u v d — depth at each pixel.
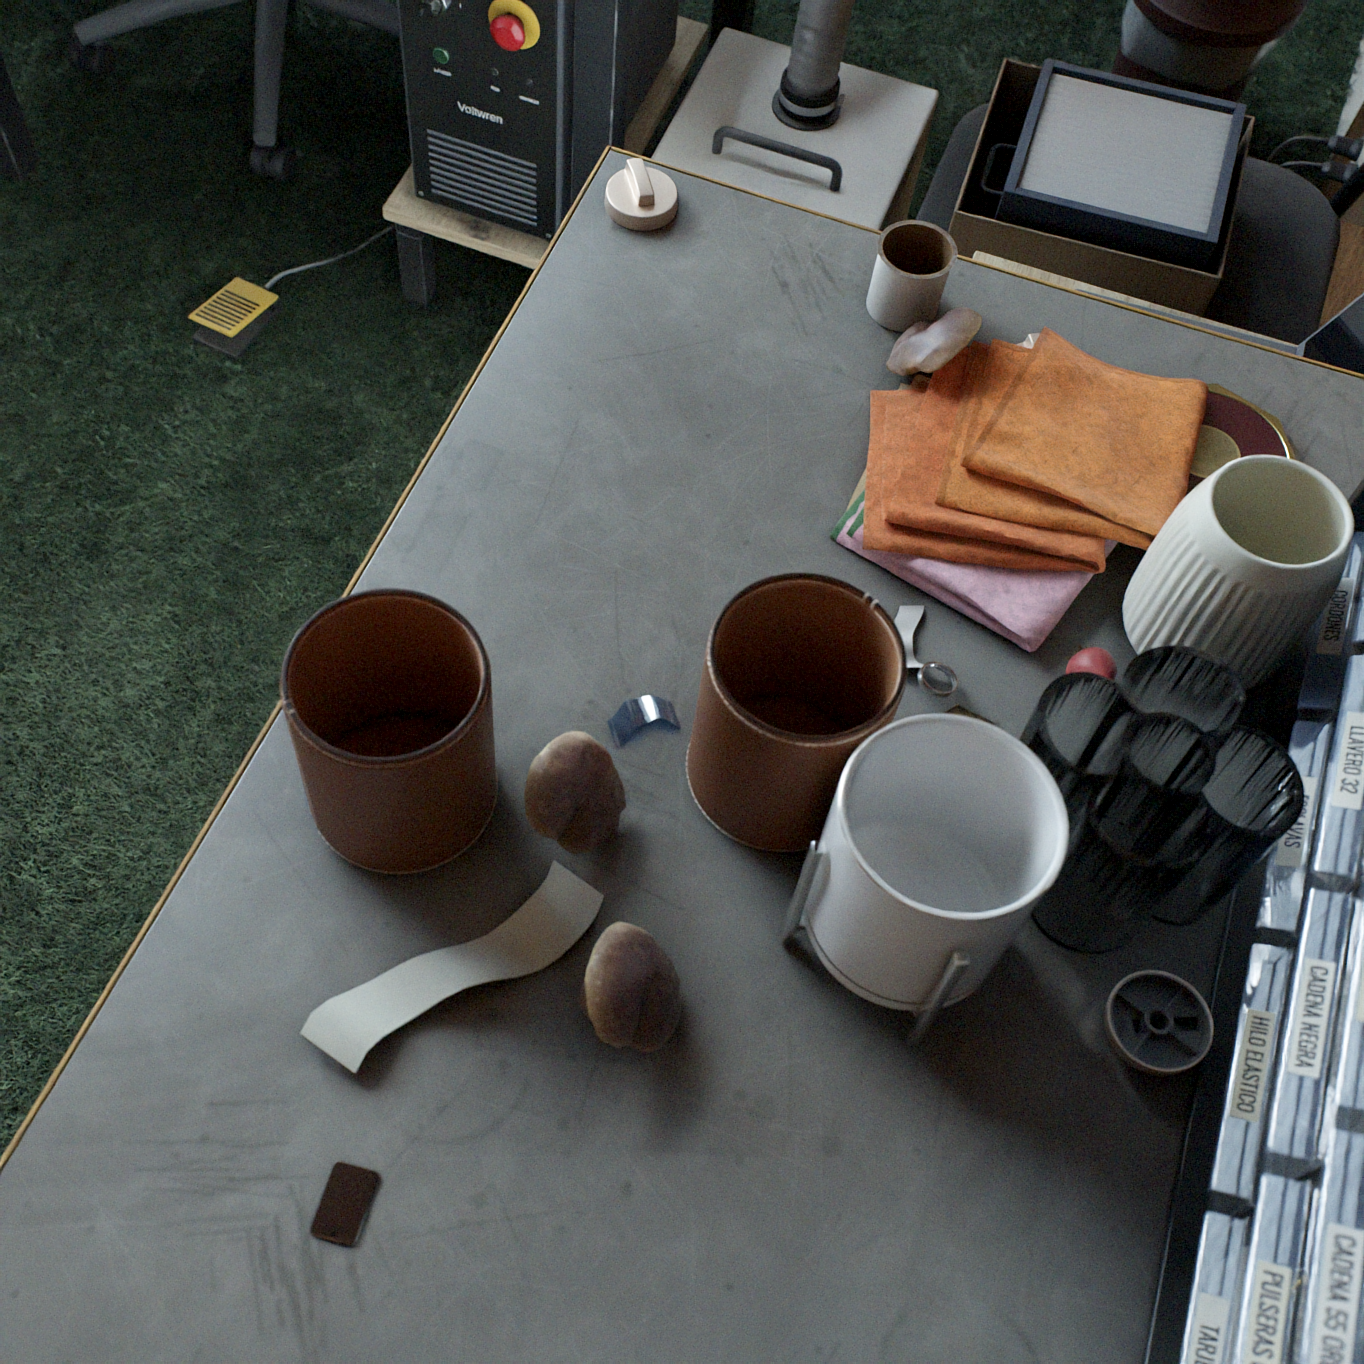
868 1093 0.705
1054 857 0.630
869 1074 0.710
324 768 0.667
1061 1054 0.720
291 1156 0.677
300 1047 0.700
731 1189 0.680
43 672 1.865
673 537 0.856
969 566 0.841
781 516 0.867
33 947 1.695
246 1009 0.708
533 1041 0.708
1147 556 0.803
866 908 0.637
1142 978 0.725
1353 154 1.955
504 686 0.801
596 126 1.793
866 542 0.839
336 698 0.742
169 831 1.772
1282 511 0.799
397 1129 0.685
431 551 0.841
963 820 0.718
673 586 0.839
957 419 0.877
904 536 0.842
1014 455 0.860
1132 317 0.959
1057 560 0.836
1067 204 1.517
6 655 1.865
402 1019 0.705
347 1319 0.646
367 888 0.740
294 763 0.772
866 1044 0.717
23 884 1.723
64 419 2.046
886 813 0.729
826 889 0.668
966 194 1.694
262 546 1.967
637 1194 0.677
